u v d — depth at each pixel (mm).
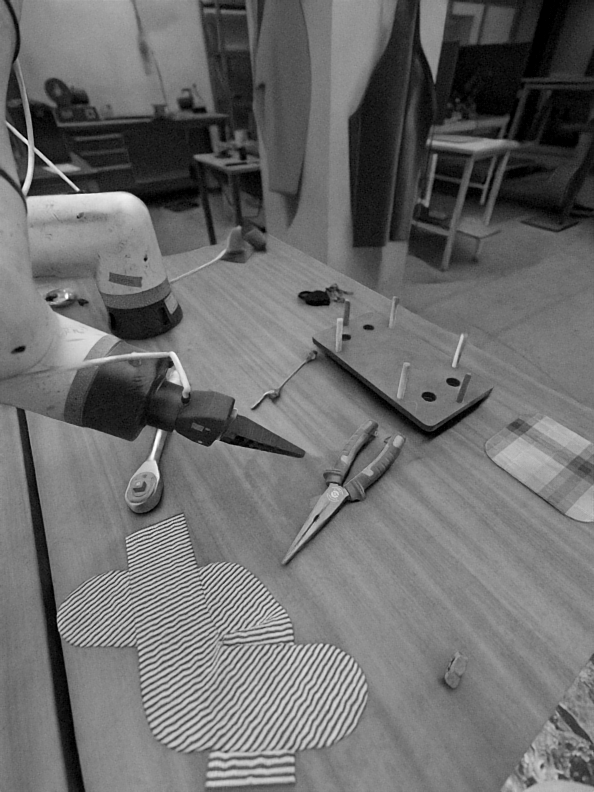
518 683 328
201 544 424
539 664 338
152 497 447
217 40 4389
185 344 731
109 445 536
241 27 4458
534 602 376
